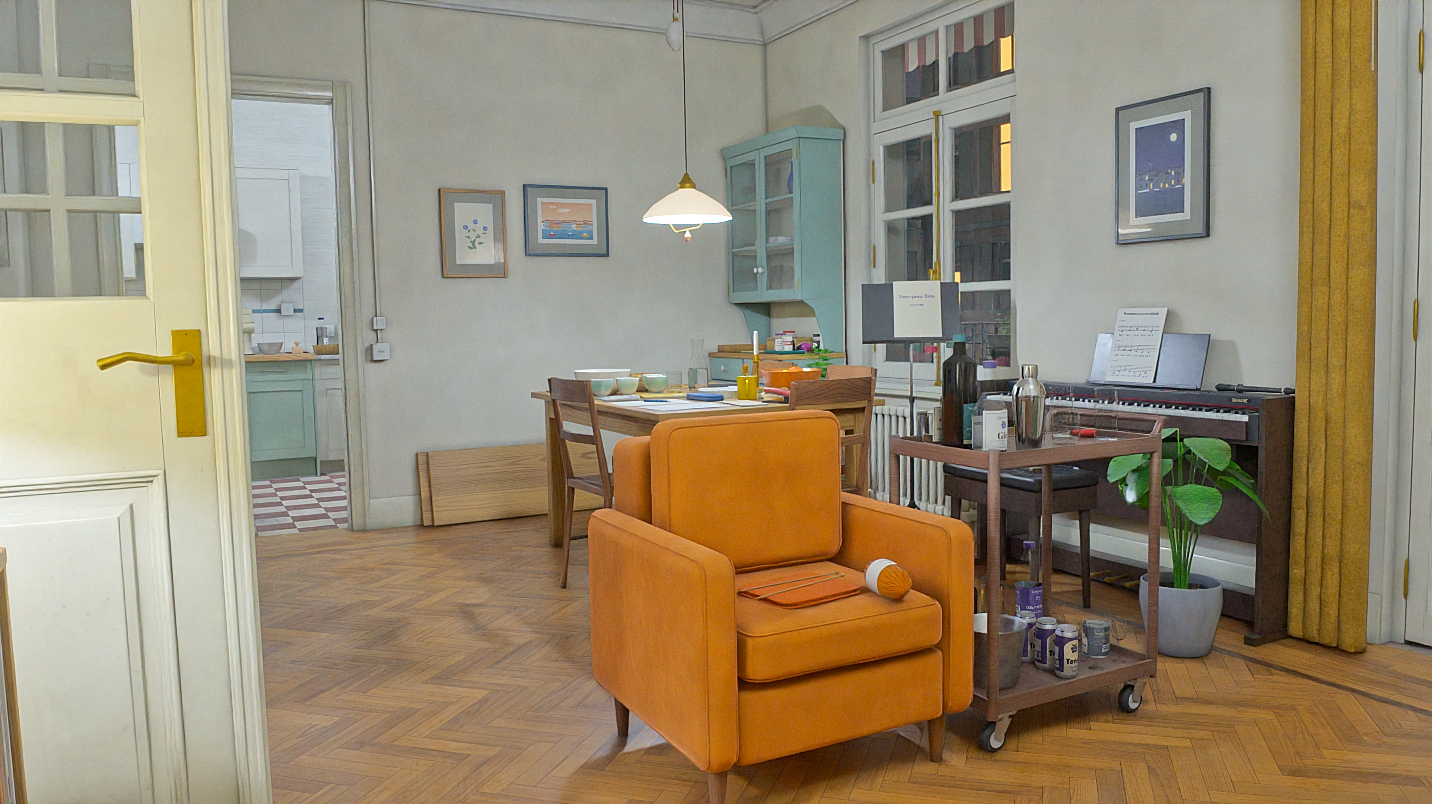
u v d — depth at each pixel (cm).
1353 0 304.1
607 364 609.8
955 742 261.2
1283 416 328.5
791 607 228.6
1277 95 348.4
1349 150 308.9
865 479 419.0
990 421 250.4
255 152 767.1
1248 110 358.3
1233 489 365.2
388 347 546.0
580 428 604.5
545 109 582.7
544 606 395.4
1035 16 444.2
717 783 220.4
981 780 239.3
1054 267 443.4
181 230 159.0
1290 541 333.2
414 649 345.4
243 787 166.9
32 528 153.0
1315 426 322.4
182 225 159.0
